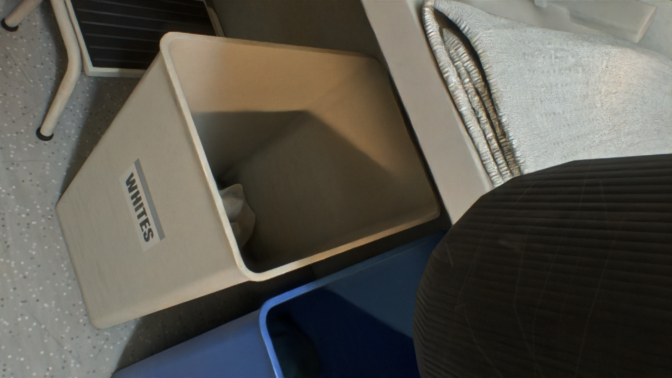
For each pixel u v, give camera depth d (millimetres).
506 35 317
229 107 894
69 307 946
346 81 994
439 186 312
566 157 337
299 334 1074
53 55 1098
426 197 933
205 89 792
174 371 746
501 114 285
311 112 1069
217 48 692
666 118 671
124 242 789
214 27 1129
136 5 997
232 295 1196
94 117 1113
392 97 948
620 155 446
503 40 308
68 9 896
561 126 359
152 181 692
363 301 1060
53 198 994
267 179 1189
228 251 594
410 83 314
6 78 1013
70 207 923
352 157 1025
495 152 294
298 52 799
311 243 1129
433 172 313
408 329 999
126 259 795
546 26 506
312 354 1098
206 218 614
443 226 1003
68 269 968
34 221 957
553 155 320
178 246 674
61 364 906
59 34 1125
